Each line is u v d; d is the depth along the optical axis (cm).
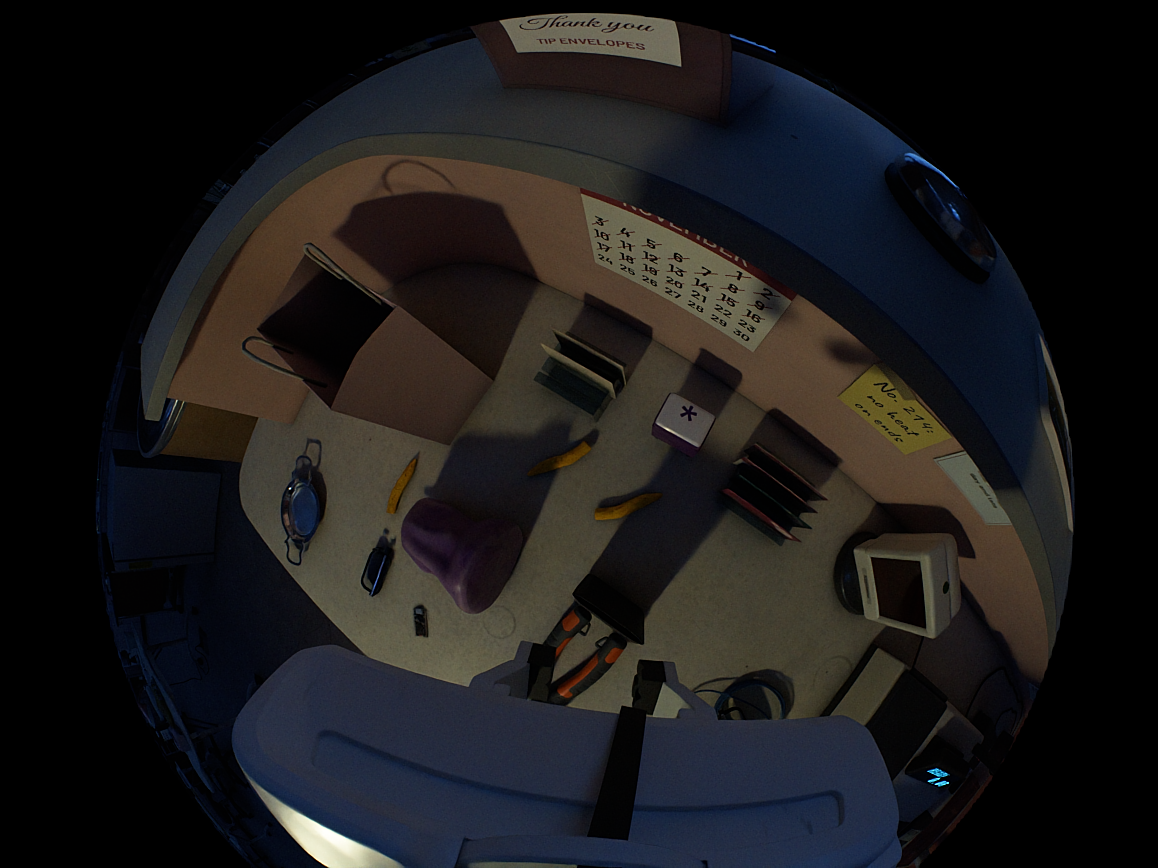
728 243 14.4
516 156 14.8
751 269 20.4
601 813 6.9
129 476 73.5
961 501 22.8
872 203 11.1
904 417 21.7
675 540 41.9
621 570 42.6
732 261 20.8
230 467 142.8
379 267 41.7
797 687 39.9
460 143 14.8
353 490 47.0
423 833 5.7
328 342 37.4
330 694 9.6
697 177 12.3
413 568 45.8
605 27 6.0
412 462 45.1
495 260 43.3
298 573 48.6
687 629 41.7
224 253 18.9
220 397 33.0
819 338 22.3
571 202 23.9
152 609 120.9
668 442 38.2
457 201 30.7
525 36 7.5
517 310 44.3
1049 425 8.4
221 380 31.8
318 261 24.6
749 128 11.9
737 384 39.3
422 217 34.2
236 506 141.7
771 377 32.6
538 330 43.9
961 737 27.3
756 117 11.8
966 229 7.1
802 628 39.9
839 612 39.3
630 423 42.6
